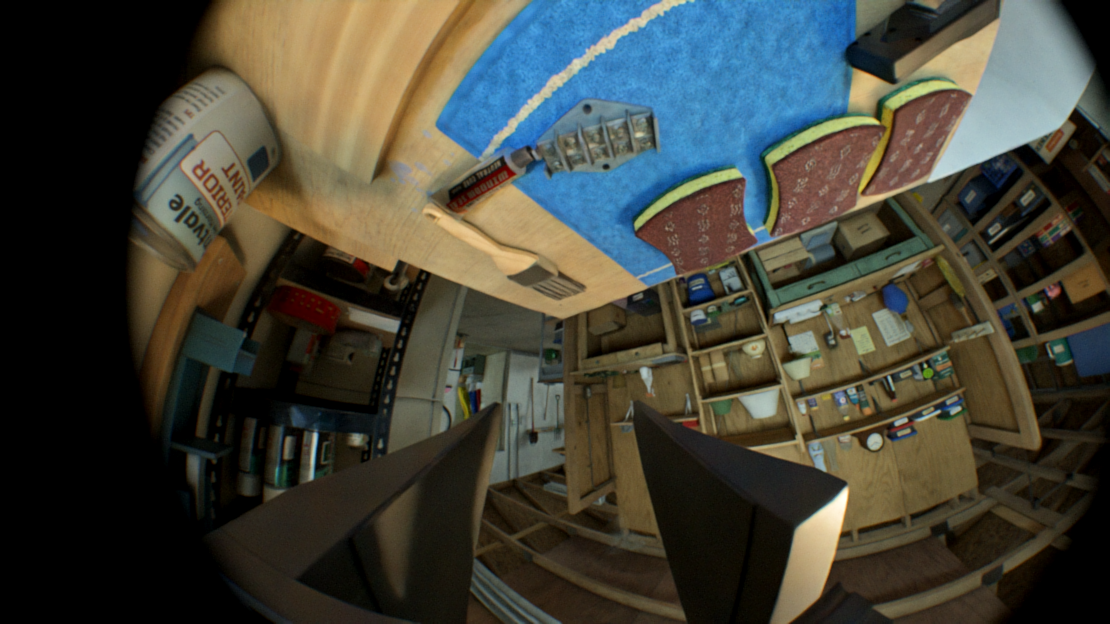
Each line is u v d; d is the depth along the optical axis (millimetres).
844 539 784
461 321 2609
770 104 127
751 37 89
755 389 1309
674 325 2153
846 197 183
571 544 1490
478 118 114
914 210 918
